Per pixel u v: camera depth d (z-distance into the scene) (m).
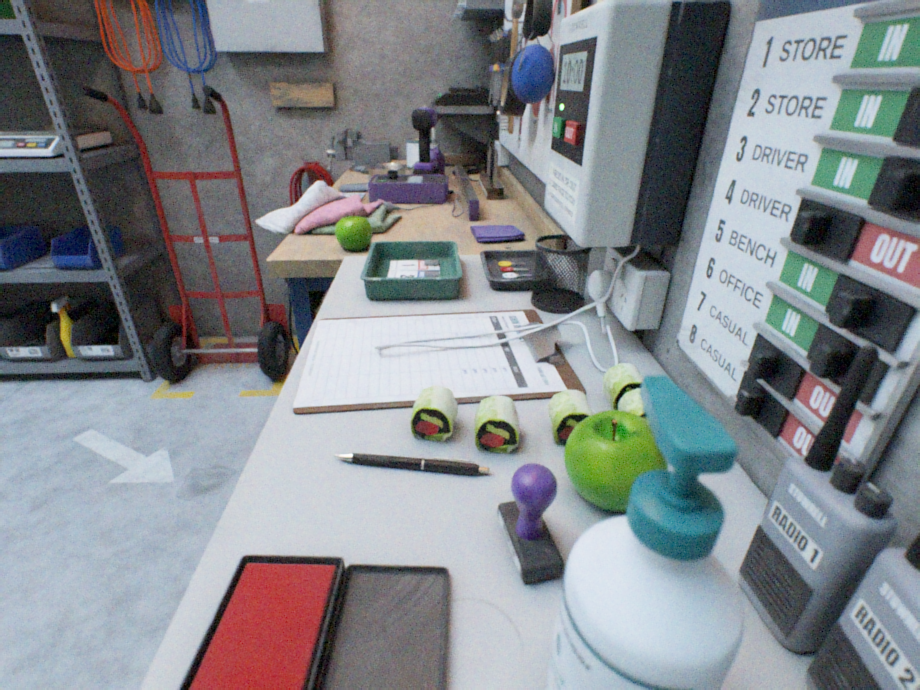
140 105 2.037
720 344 0.460
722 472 0.167
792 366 0.363
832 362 0.313
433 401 0.461
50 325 2.168
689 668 0.180
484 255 0.923
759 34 0.398
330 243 1.104
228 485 1.675
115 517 1.552
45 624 1.248
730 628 0.187
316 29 1.907
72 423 1.973
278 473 0.434
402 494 0.412
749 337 0.418
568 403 0.460
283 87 2.066
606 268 0.670
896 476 0.298
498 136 1.865
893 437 0.299
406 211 1.371
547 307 0.728
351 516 0.391
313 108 2.140
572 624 0.208
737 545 0.368
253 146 2.201
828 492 0.265
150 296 2.515
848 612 0.251
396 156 1.960
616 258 0.631
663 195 0.527
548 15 0.861
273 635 0.294
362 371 0.577
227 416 2.016
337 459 0.450
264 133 2.178
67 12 1.942
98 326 2.331
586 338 0.608
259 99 2.114
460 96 1.770
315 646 0.290
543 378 0.565
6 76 2.035
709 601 0.187
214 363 2.385
